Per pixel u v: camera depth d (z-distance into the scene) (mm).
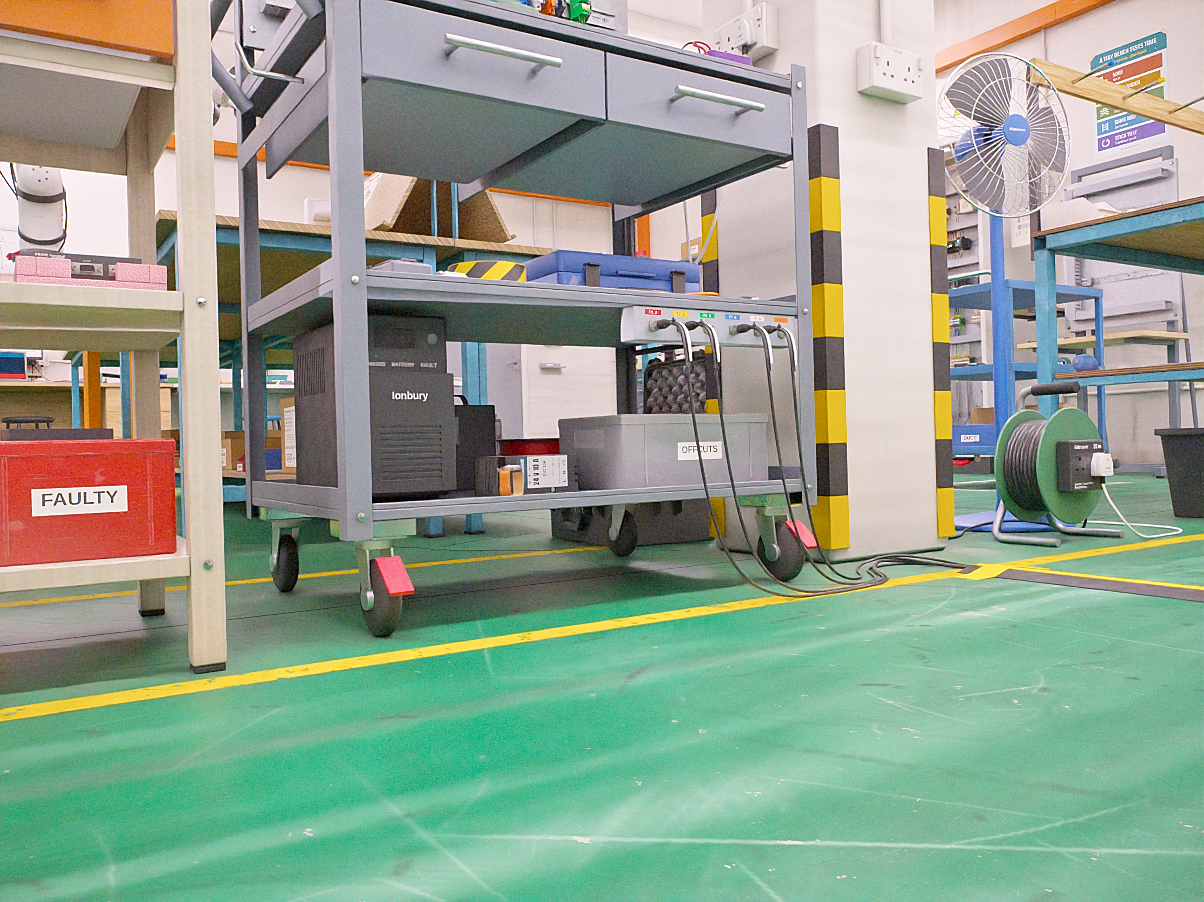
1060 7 5524
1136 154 4909
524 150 1556
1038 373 2676
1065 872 522
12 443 989
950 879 517
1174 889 500
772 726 800
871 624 1220
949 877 520
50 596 1654
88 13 995
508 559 2014
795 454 1862
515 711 865
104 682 1017
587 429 1554
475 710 872
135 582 1807
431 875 539
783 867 537
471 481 1672
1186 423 5060
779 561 1591
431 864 553
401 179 2607
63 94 1165
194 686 988
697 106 1485
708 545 2180
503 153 1569
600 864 547
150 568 1021
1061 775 669
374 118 1386
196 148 1049
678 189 1834
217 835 603
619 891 514
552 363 9326
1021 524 2293
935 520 1948
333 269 1199
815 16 1797
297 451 1594
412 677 1003
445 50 1255
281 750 771
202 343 1050
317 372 1486
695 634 1187
